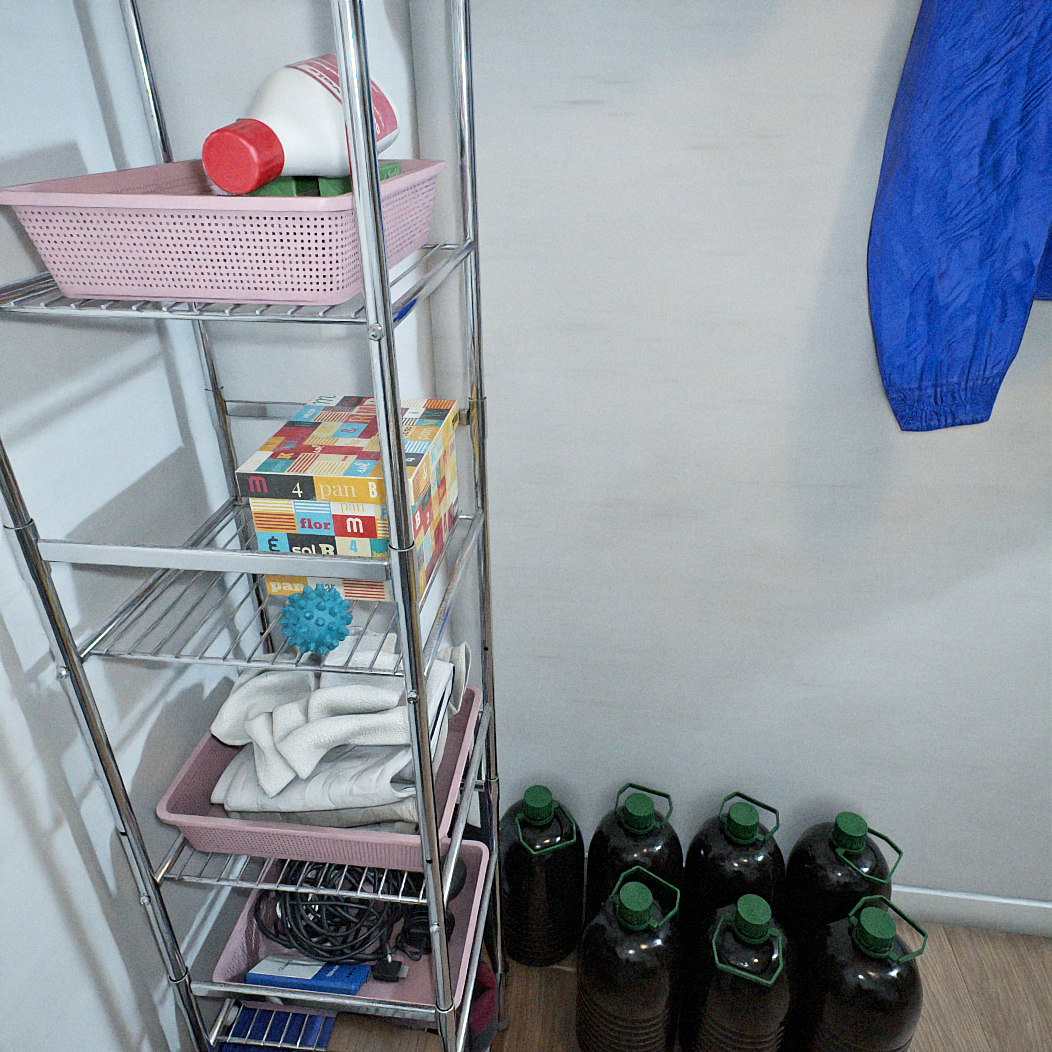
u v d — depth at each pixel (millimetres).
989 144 789
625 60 894
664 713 1344
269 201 450
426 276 575
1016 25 751
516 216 987
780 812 1422
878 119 893
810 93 889
